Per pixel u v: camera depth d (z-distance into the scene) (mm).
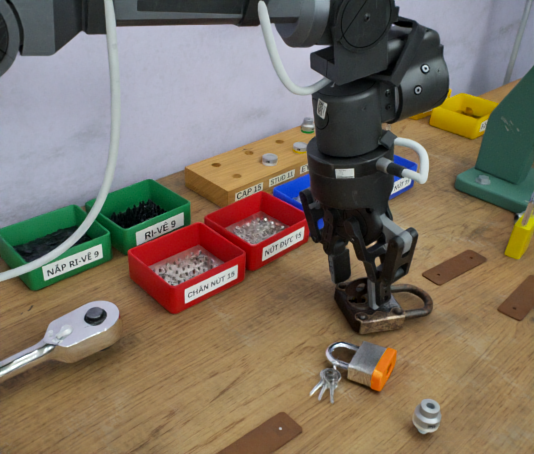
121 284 655
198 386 537
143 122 808
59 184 762
